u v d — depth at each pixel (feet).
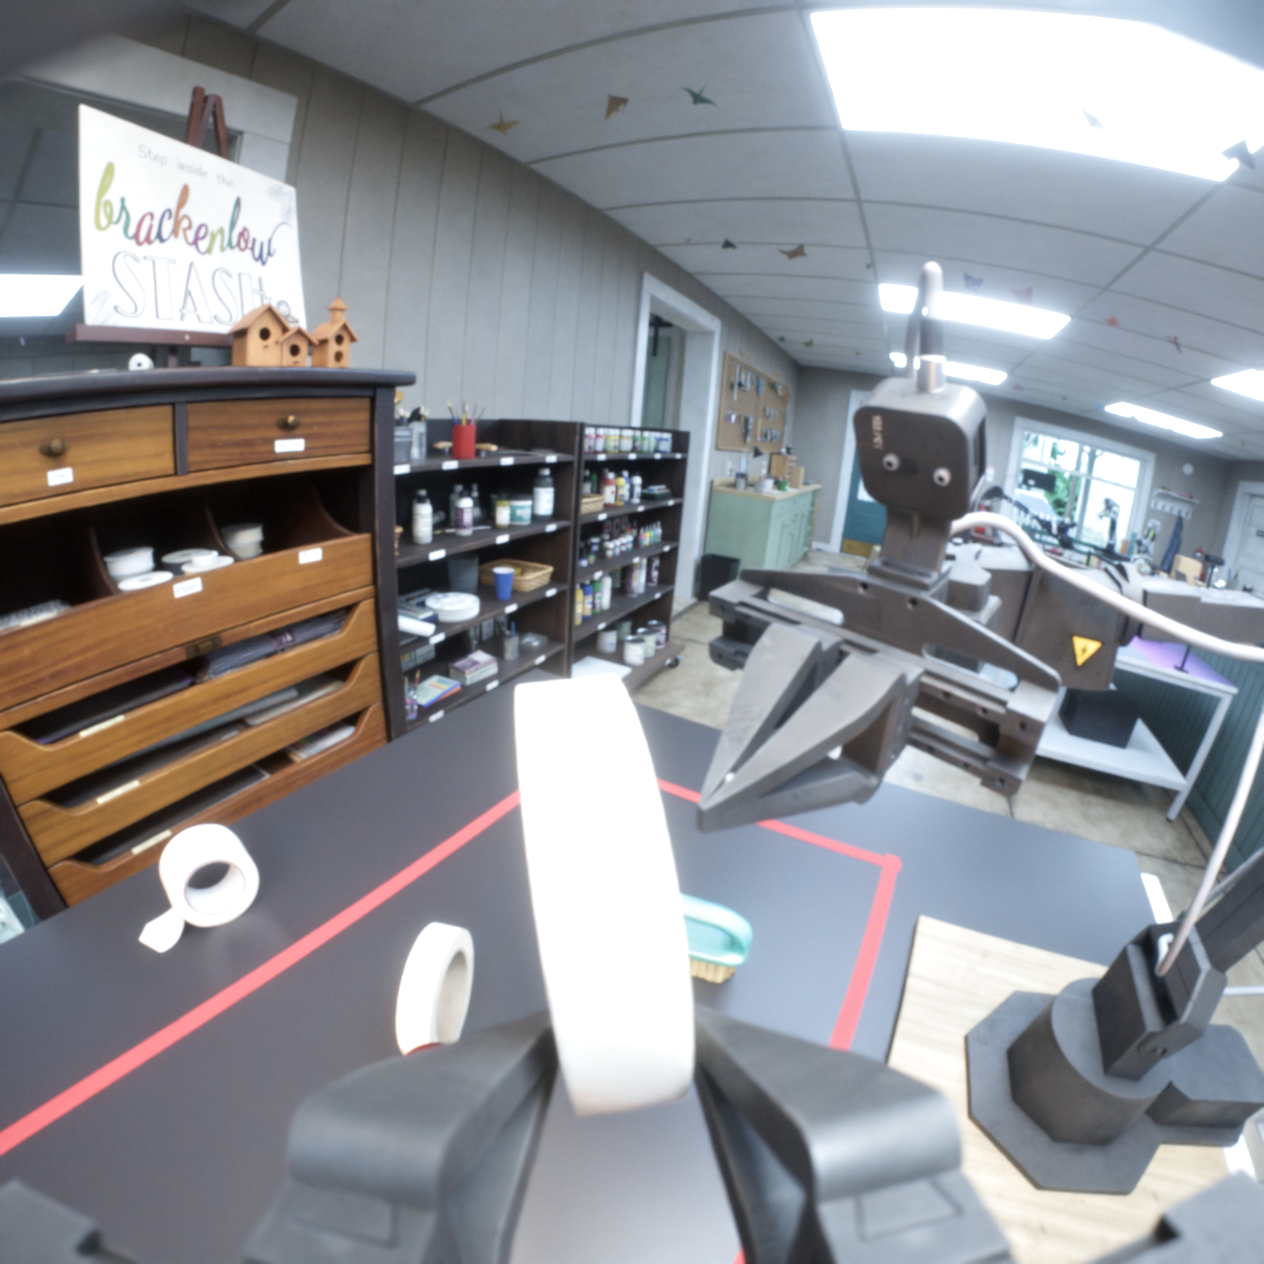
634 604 9.265
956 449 0.558
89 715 1.970
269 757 3.213
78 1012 0.980
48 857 1.619
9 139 2.614
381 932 1.584
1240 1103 0.666
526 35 3.089
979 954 1.513
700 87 3.820
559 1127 1.063
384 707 3.516
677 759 2.723
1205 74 1.620
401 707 3.595
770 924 1.756
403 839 2.016
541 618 7.519
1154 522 12.441
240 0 2.095
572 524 6.915
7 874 3.774
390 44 3.023
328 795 2.193
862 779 0.600
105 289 1.681
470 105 4.243
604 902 0.290
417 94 3.915
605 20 2.890
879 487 0.687
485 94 4.043
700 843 2.152
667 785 2.513
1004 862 1.998
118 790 1.975
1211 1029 0.875
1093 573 0.796
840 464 22.714
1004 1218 0.707
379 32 2.833
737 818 0.544
